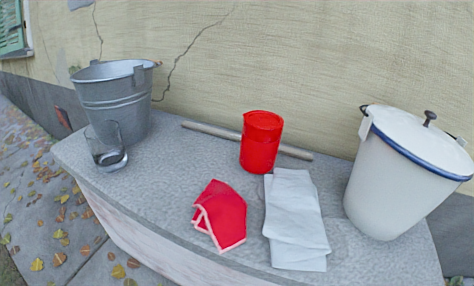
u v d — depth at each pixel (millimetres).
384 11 304
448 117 330
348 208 332
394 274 218
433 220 458
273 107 513
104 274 591
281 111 509
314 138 509
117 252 694
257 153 389
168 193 358
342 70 404
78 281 526
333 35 376
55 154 406
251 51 463
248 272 269
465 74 267
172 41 523
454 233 435
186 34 499
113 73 518
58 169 1041
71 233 703
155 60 523
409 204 214
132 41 572
